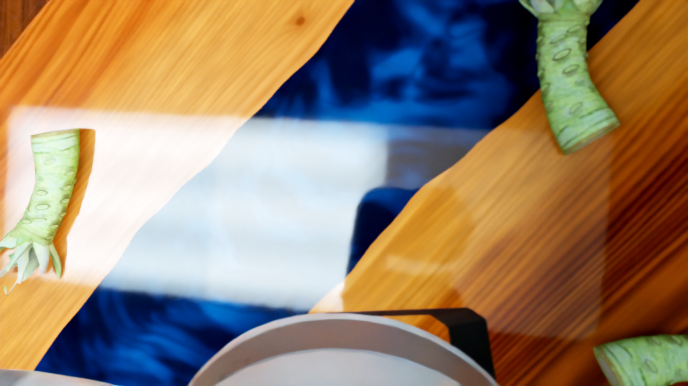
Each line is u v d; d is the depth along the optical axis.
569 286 0.585
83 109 0.682
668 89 0.564
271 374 0.175
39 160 0.662
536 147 0.588
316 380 0.166
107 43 0.675
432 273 0.610
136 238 0.673
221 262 0.654
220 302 0.655
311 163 0.632
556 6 0.551
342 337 0.187
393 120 0.615
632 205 0.572
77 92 0.683
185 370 0.664
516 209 0.593
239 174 0.648
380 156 0.618
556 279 0.587
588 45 0.577
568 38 0.557
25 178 0.698
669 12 0.563
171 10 0.659
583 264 0.582
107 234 0.679
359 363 0.173
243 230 0.648
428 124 0.608
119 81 0.673
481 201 0.599
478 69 0.597
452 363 0.186
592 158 0.579
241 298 0.650
